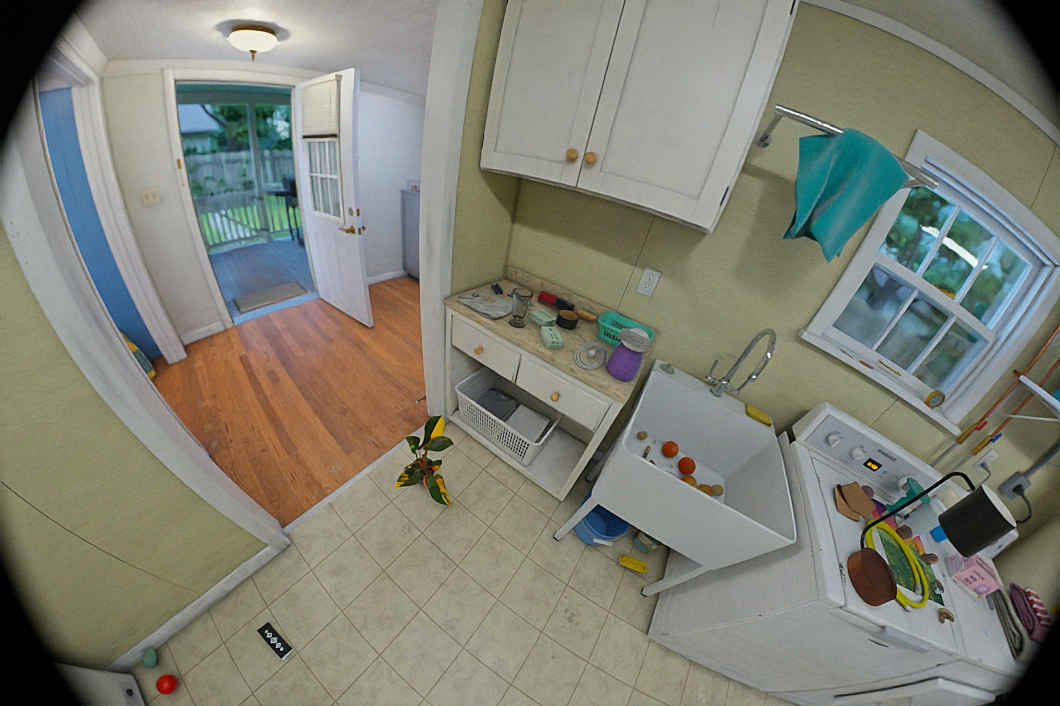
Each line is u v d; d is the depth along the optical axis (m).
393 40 0.982
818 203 0.476
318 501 1.054
